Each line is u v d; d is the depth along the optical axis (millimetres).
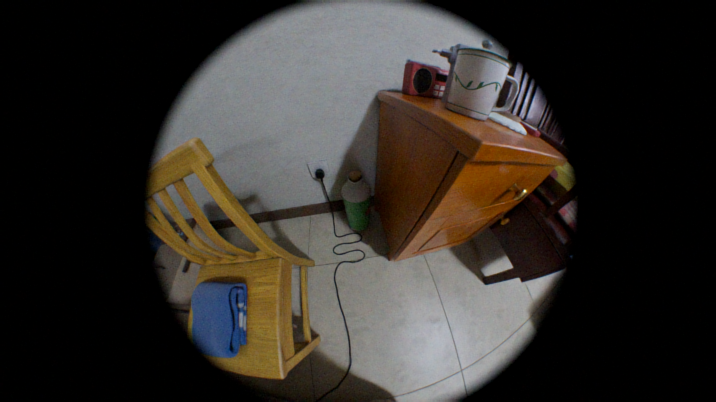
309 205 702
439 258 583
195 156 116
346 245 646
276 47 188
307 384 272
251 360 156
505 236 381
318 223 731
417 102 194
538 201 271
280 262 312
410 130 226
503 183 174
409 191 282
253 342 183
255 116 313
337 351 363
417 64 206
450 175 153
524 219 301
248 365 147
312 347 311
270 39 167
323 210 751
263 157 431
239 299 226
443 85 253
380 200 582
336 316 448
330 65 257
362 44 223
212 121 269
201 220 177
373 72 287
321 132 412
